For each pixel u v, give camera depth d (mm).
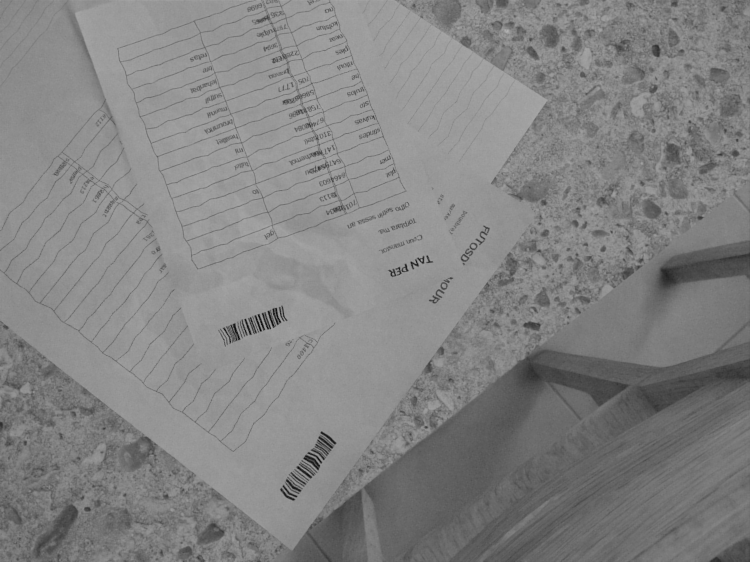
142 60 413
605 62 418
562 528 404
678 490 307
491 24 420
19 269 398
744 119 414
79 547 381
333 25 418
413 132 410
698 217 407
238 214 402
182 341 394
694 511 278
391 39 418
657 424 539
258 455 387
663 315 1240
